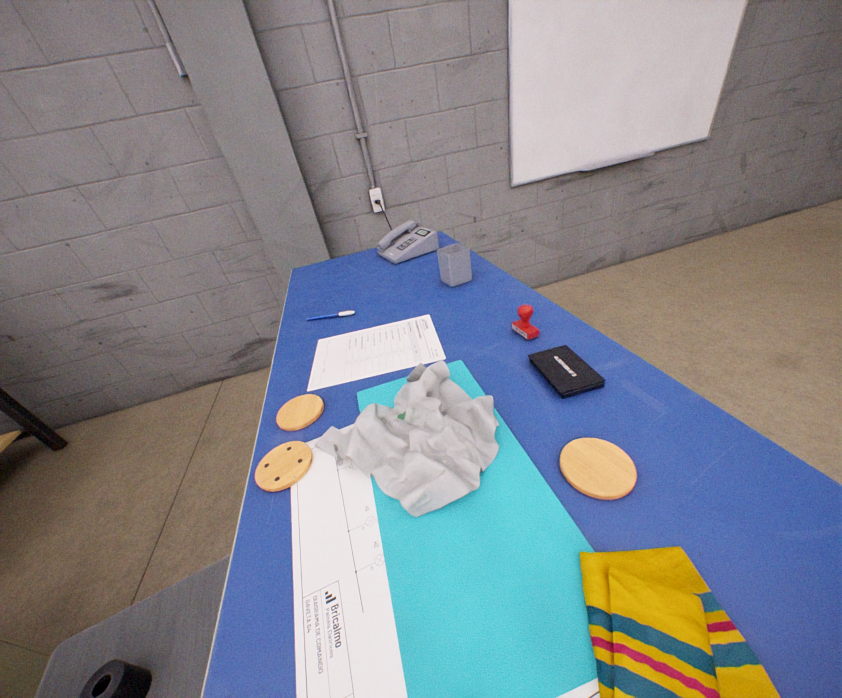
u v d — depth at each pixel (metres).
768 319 1.723
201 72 1.303
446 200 1.965
